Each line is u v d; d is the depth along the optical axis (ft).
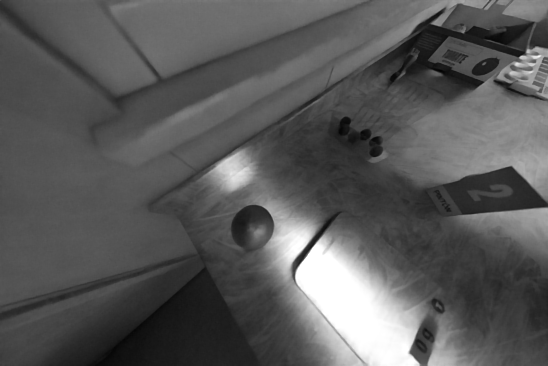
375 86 1.408
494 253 0.715
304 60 0.533
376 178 0.924
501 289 0.645
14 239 0.393
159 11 0.332
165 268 1.306
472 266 0.690
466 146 1.049
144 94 0.399
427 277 0.624
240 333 2.639
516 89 1.363
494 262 0.697
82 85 0.287
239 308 0.622
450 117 1.198
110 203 0.517
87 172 0.402
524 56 1.621
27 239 0.415
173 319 2.732
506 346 0.556
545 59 1.643
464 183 0.695
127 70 0.363
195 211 0.825
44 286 0.573
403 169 0.956
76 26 0.276
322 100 1.056
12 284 0.477
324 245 0.688
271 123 0.877
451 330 0.582
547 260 0.697
